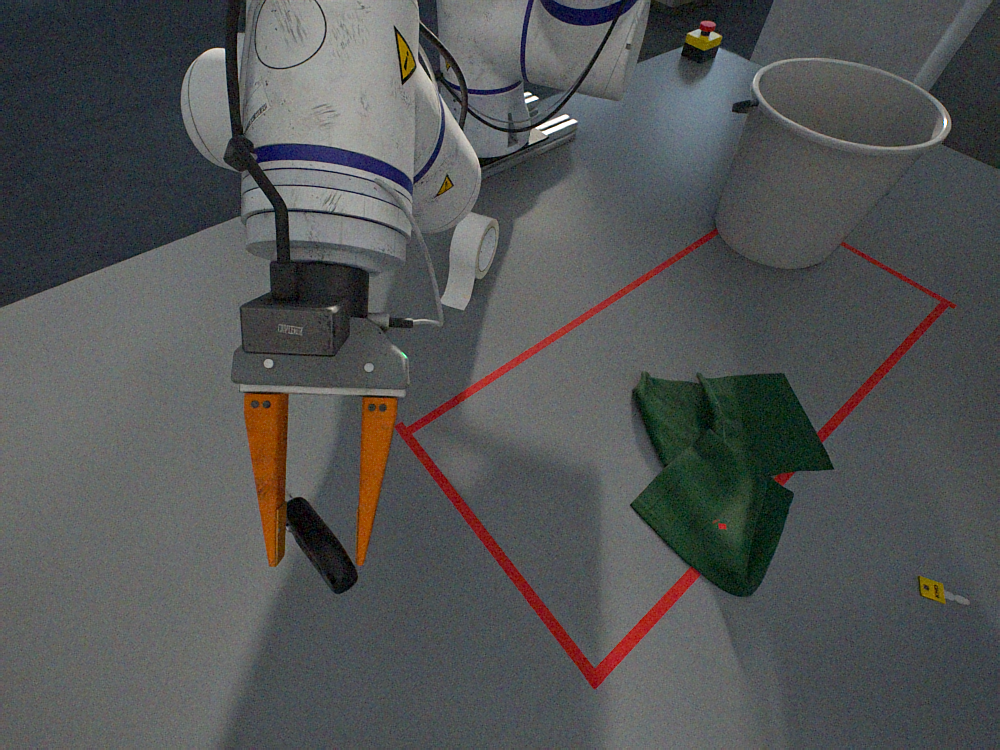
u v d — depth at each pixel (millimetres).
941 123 723
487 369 739
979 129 2461
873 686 516
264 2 264
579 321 799
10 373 712
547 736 484
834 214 772
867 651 535
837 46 2432
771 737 489
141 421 673
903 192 1031
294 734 480
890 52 2289
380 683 506
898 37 2242
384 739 480
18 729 476
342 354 298
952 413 716
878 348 783
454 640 530
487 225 778
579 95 1235
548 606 552
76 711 486
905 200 1015
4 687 495
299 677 507
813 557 591
